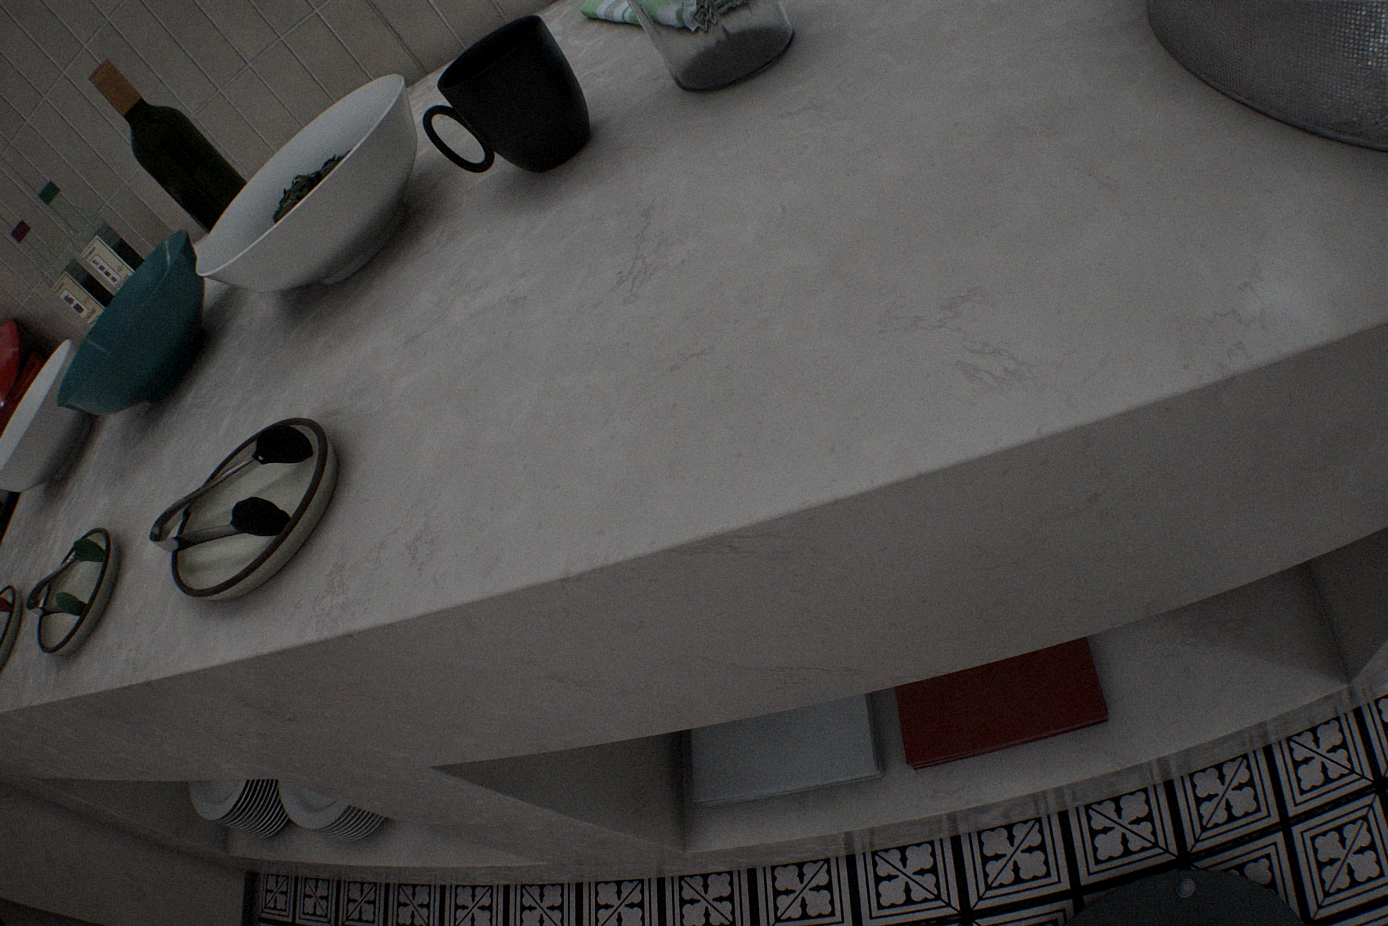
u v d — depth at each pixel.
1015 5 0.421
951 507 0.292
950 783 0.803
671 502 0.317
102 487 0.678
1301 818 0.749
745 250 0.388
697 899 1.072
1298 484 0.296
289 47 0.836
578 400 0.379
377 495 0.413
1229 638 0.738
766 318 0.353
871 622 0.370
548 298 0.444
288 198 0.572
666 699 0.440
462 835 0.792
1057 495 0.290
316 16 0.808
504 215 0.535
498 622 0.354
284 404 0.536
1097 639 0.815
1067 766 0.754
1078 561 0.335
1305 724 0.748
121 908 1.072
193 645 0.424
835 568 0.325
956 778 0.803
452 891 1.244
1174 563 0.345
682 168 0.462
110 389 0.618
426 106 0.806
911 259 0.334
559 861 0.934
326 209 0.512
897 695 0.861
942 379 0.292
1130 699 0.760
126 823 1.086
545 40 0.476
